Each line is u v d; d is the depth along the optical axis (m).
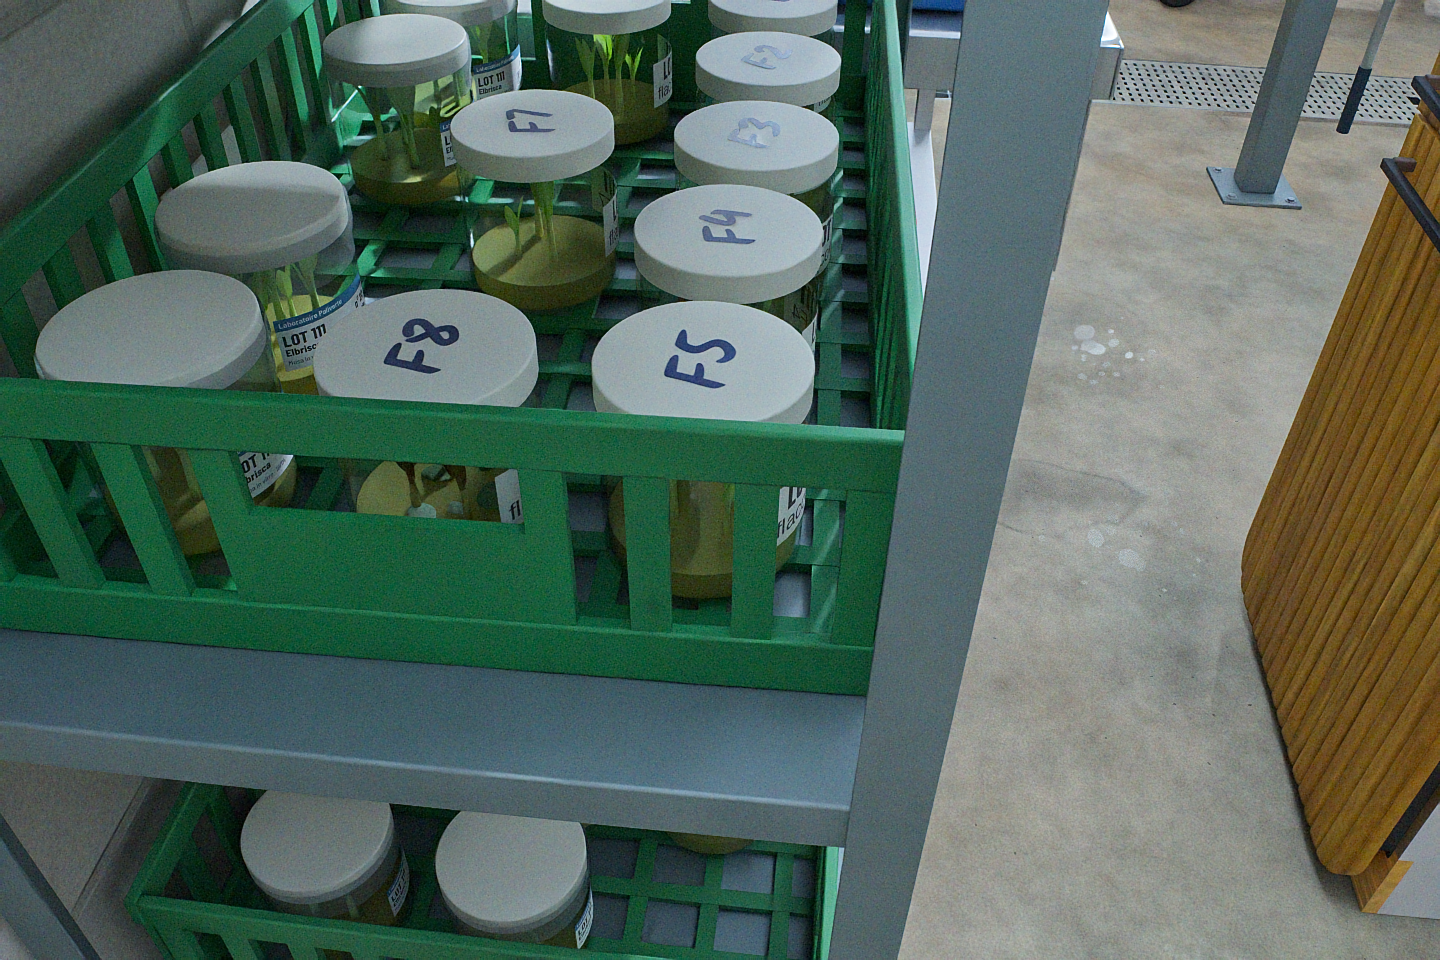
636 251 0.554
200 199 0.577
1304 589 1.474
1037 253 0.283
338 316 0.594
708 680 0.485
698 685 0.488
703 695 0.484
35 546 0.532
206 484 0.438
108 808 0.675
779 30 0.786
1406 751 1.180
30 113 0.563
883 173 0.652
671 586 0.460
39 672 0.487
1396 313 1.287
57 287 0.540
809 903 0.794
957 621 0.367
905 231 0.507
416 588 0.466
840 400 0.628
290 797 0.733
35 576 0.489
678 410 0.450
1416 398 1.226
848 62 0.910
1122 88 3.179
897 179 0.546
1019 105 0.260
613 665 0.484
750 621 0.461
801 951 0.775
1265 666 1.577
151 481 0.445
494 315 0.499
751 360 0.475
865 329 0.693
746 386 0.462
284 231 0.553
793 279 0.539
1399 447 1.255
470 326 0.492
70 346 0.478
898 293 0.493
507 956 0.634
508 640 0.479
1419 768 1.158
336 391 0.456
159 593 0.481
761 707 0.480
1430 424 1.193
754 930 0.786
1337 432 1.419
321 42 0.884
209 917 0.646
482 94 0.839
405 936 0.638
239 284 0.516
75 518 0.463
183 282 0.517
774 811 0.449
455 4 0.795
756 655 0.472
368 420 0.410
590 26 0.790
